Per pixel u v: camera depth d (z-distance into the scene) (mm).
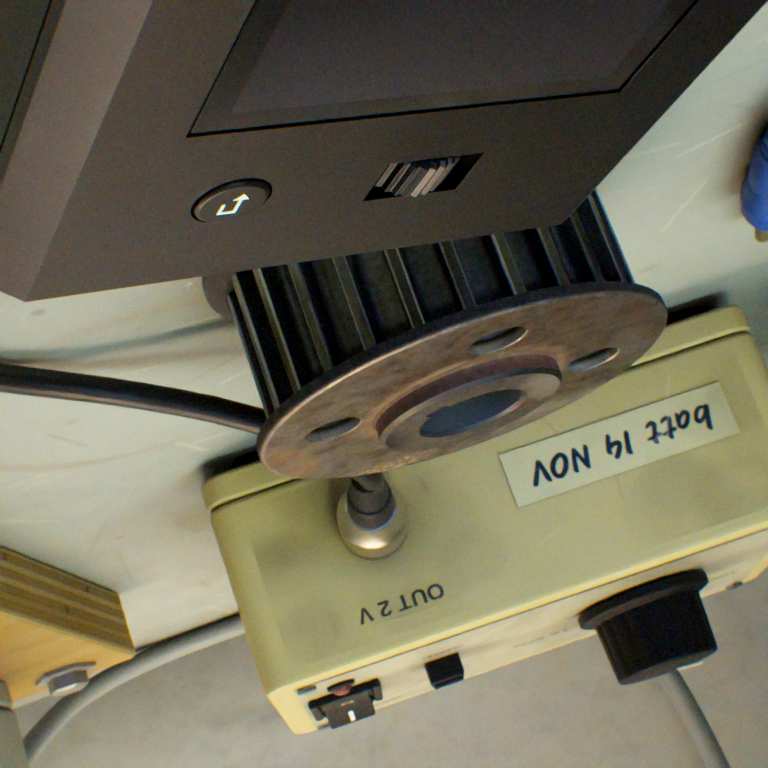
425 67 143
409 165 160
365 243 173
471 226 178
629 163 288
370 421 267
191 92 133
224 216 155
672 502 358
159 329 288
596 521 357
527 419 298
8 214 146
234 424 294
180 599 483
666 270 349
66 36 125
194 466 368
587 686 540
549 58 149
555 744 538
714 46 157
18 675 419
